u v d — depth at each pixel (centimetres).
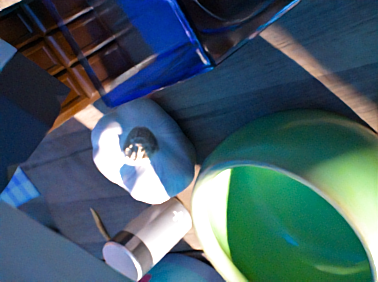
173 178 38.6
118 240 42.7
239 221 39.1
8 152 8.7
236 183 38.7
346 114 33.7
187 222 45.7
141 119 39.9
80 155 50.9
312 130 30.9
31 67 9.4
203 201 35.0
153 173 38.6
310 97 34.5
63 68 38.2
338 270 37.8
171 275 46.9
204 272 47.3
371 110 32.7
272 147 30.5
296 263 39.0
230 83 37.4
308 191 37.1
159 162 38.7
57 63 37.9
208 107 39.5
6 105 8.4
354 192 29.0
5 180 8.9
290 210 38.7
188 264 47.9
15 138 8.6
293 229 39.3
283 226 39.6
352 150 30.2
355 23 30.7
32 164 56.2
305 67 33.7
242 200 39.2
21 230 5.1
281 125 31.6
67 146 51.4
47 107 8.8
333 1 30.8
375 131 33.2
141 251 42.5
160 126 39.8
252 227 39.5
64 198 56.0
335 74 32.8
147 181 38.6
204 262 48.5
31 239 5.1
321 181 29.1
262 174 38.5
